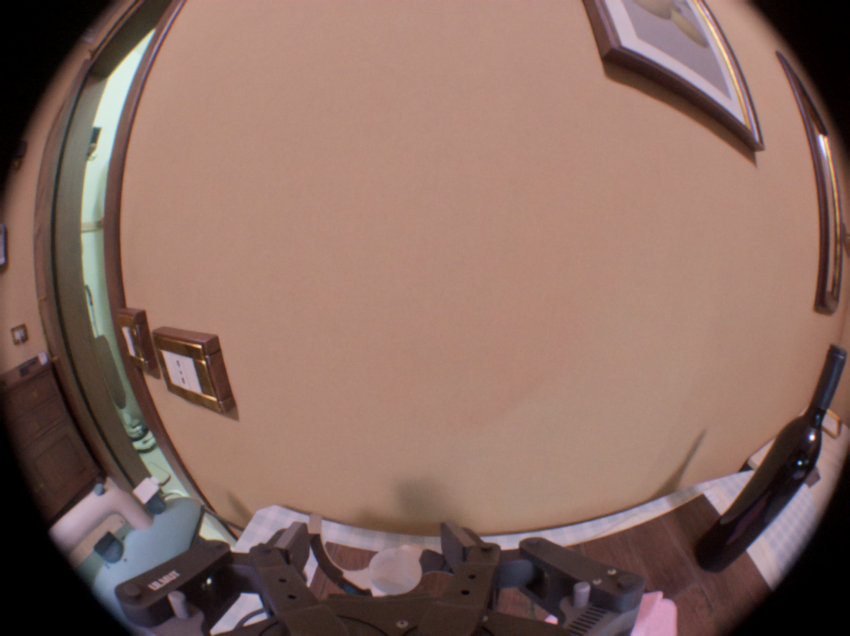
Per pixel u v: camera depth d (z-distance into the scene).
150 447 0.868
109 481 0.461
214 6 0.102
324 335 0.207
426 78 0.153
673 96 0.130
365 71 0.152
